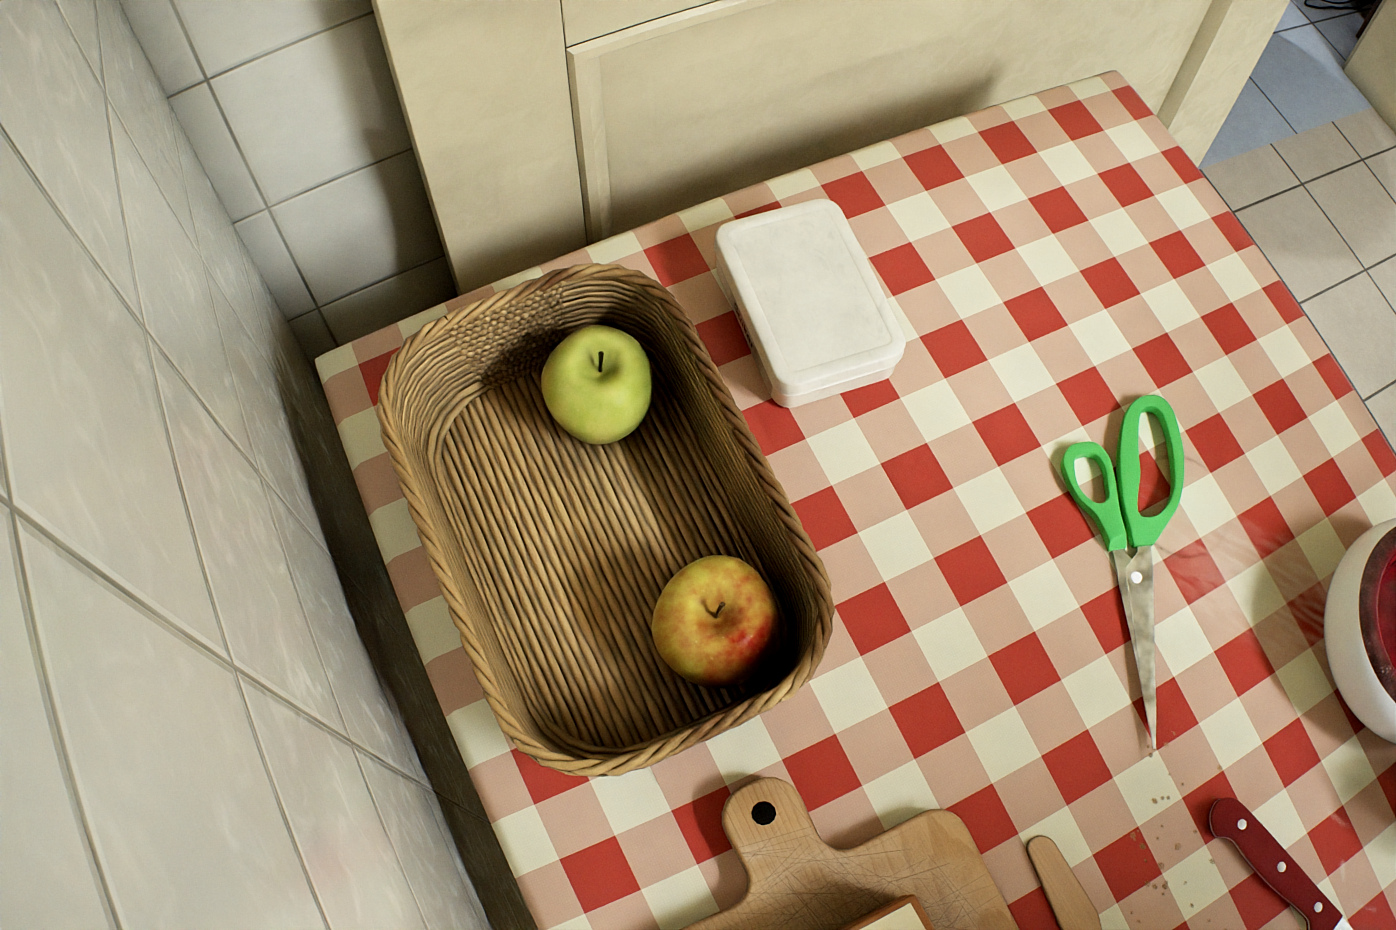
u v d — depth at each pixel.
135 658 0.266
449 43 0.666
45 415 0.263
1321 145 1.818
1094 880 0.601
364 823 0.445
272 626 0.441
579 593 0.662
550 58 0.720
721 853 0.609
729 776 0.627
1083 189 0.799
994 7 0.881
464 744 0.633
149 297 0.436
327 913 0.330
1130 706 0.643
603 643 0.650
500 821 0.615
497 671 0.595
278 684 0.409
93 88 0.440
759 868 0.589
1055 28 0.945
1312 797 0.617
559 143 0.804
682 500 0.686
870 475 0.703
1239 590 0.674
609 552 0.672
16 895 0.152
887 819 0.617
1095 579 0.676
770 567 0.656
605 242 0.772
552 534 0.676
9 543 0.212
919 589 0.673
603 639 0.651
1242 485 0.704
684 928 0.576
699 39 0.782
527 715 0.618
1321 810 0.613
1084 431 0.717
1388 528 0.629
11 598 0.203
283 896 0.296
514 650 0.647
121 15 0.563
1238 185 1.764
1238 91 1.203
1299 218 1.742
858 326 0.700
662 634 0.602
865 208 0.786
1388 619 0.635
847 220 0.781
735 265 0.716
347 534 0.792
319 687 0.481
